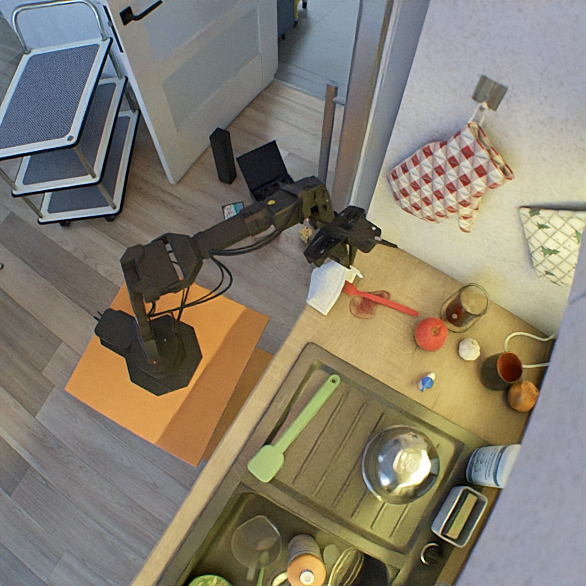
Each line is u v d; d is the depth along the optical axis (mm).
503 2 383
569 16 356
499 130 542
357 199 945
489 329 904
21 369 1732
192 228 2010
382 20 515
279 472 792
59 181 1632
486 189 590
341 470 795
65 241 1979
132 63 1343
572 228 571
